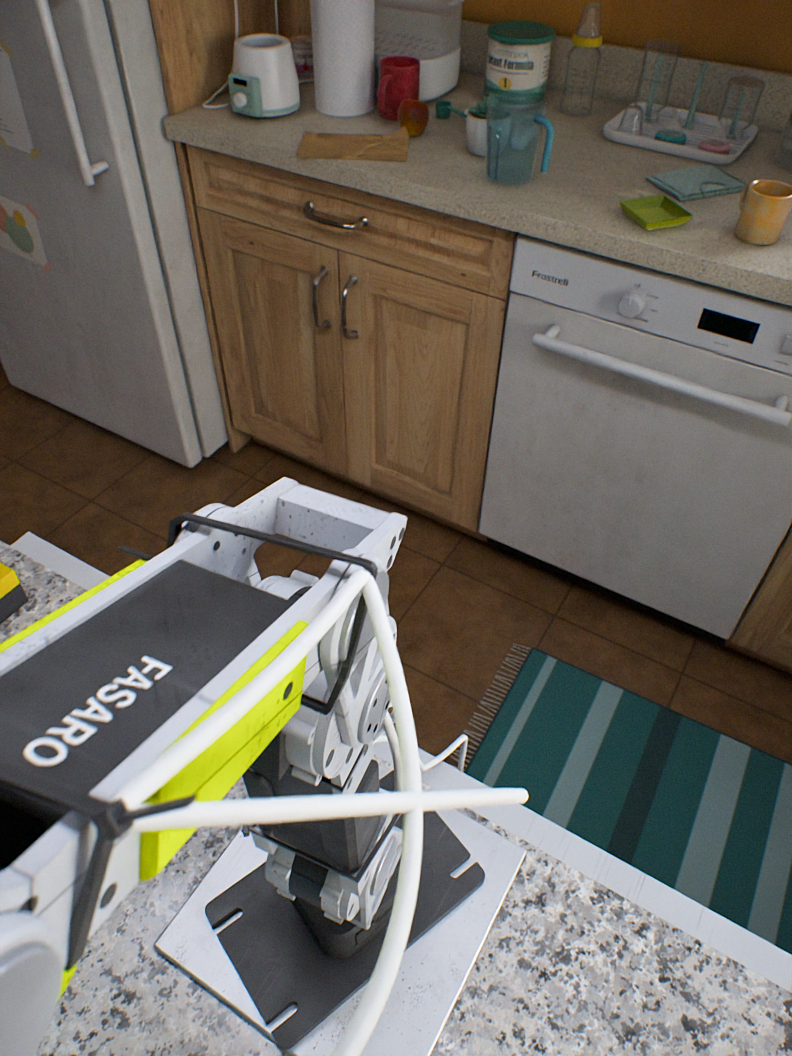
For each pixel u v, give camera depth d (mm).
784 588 1502
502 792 281
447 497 1861
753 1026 613
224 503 2086
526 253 1339
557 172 1390
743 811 1498
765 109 1535
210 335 1957
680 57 1559
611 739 1602
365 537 344
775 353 1218
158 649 241
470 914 657
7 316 2134
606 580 1731
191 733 196
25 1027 160
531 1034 607
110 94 1459
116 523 2028
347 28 1470
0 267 2000
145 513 2056
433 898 656
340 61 1509
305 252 1623
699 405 1347
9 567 939
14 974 150
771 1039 607
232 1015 613
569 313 1371
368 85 1563
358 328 1675
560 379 1466
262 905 651
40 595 909
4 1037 154
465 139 1499
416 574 1918
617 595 1853
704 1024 613
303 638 236
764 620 1577
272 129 1524
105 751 201
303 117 1574
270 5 1689
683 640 1787
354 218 1505
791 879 1409
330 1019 602
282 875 516
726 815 1492
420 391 1694
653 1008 620
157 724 212
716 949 654
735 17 1487
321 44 1501
